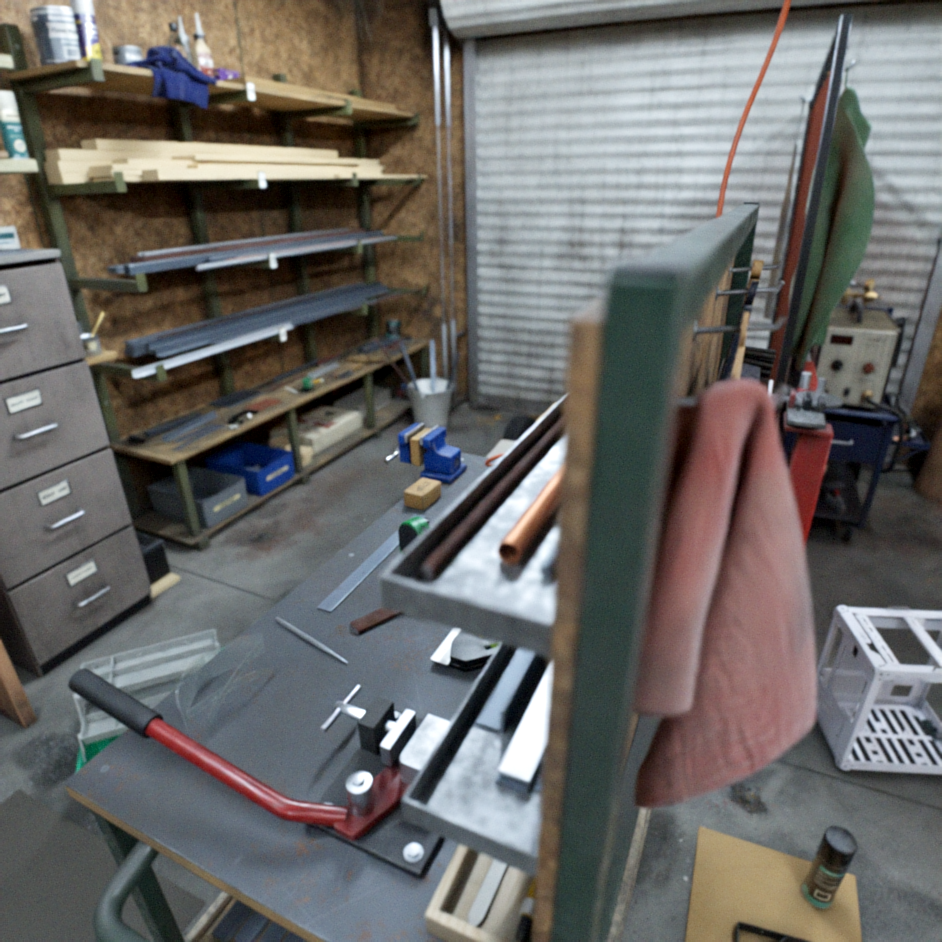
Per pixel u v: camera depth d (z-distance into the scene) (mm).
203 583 2414
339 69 3586
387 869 549
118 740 681
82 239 2401
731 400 325
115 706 630
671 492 379
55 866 1373
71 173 2156
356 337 4231
